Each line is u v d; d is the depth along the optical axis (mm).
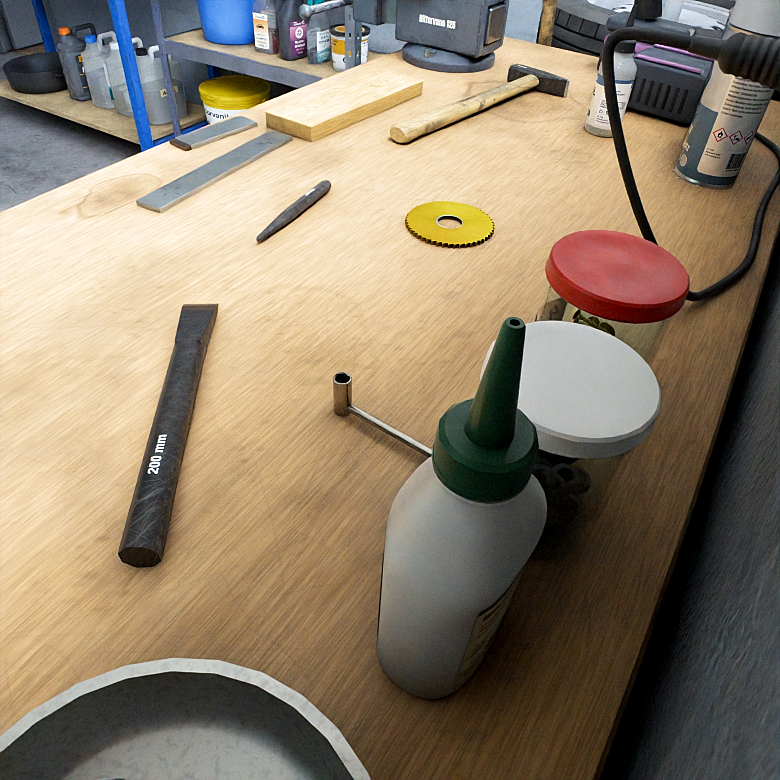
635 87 758
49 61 2972
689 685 226
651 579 294
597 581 292
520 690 254
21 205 531
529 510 193
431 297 456
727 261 518
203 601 276
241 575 286
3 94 2790
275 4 2261
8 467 324
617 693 254
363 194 571
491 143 677
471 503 179
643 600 286
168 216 526
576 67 919
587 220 557
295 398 372
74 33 2585
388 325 429
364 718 243
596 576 294
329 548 299
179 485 321
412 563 190
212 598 277
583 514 321
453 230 522
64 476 321
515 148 670
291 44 1972
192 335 382
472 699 250
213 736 227
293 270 473
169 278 458
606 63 360
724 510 317
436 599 188
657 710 253
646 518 320
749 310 466
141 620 267
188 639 262
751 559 228
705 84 652
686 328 444
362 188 580
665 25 828
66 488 316
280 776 218
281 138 647
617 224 555
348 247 501
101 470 326
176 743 224
